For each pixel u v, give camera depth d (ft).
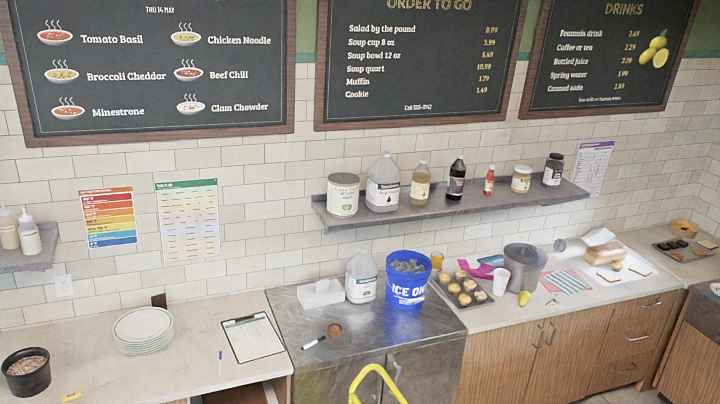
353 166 9.042
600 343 10.486
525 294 9.454
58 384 7.185
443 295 9.609
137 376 7.398
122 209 7.899
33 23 6.479
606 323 10.270
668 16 10.054
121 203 7.856
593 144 10.853
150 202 8.025
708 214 12.458
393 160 9.285
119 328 7.872
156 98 7.351
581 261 10.942
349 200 8.423
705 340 10.377
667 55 10.465
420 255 9.369
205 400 8.608
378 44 8.192
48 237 7.418
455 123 9.293
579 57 9.704
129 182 7.785
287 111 8.083
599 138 10.869
